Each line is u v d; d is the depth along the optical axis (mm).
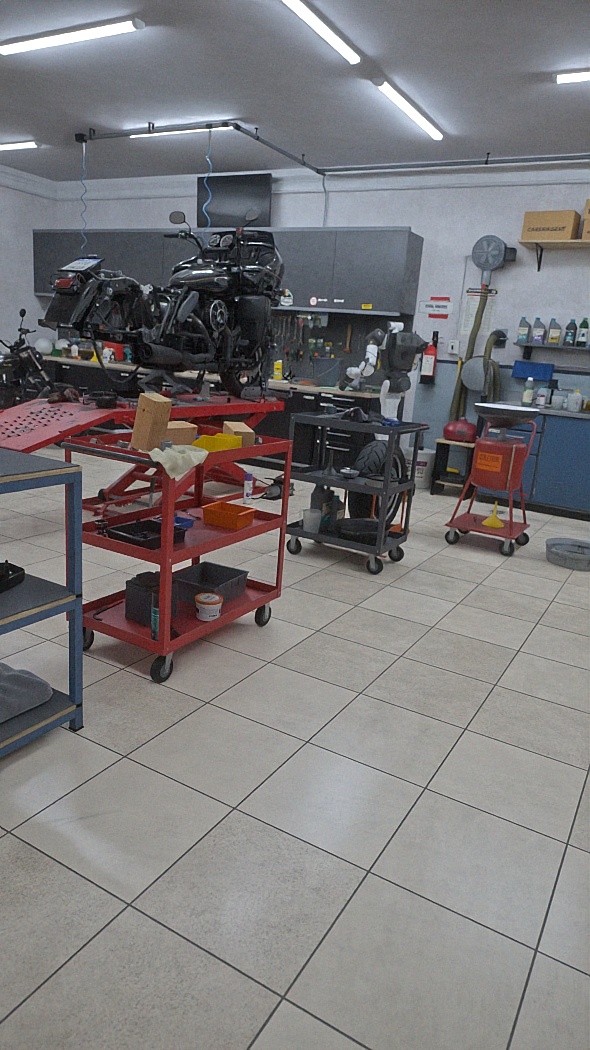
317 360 6593
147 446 2526
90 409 4209
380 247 6432
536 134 5360
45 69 4875
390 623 3271
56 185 8693
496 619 3437
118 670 2594
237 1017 1302
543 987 1420
